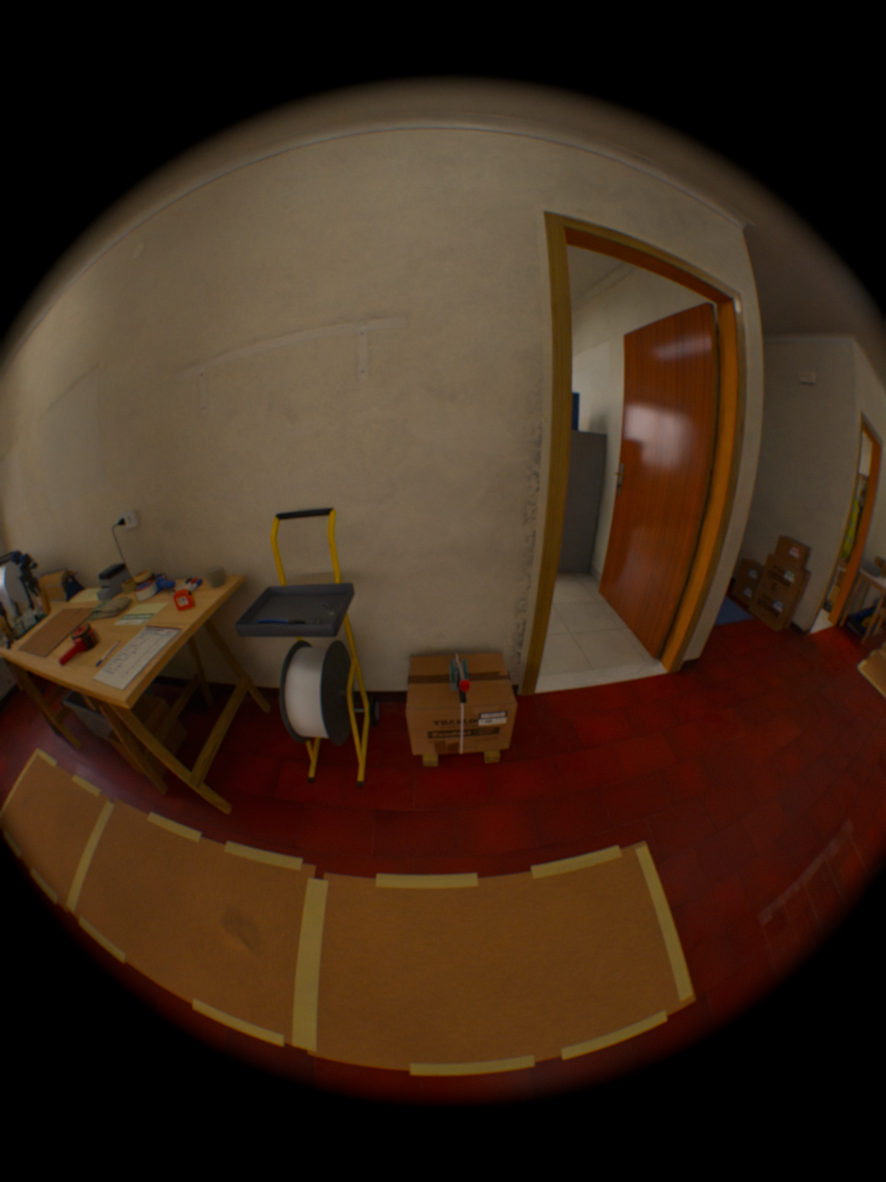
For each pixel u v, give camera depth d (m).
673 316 1.011
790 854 0.433
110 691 0.476
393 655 1.379
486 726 1.114
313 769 1.104
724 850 0.617
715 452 1.098
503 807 1.002
